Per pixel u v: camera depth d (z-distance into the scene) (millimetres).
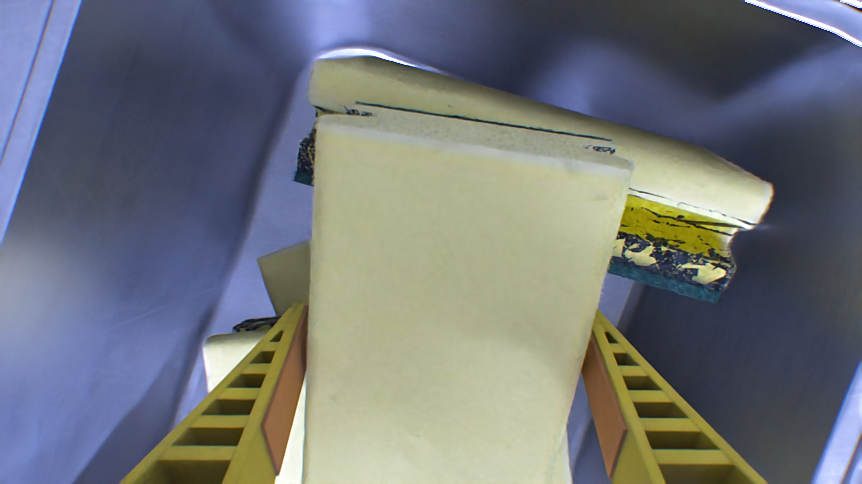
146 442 290
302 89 301
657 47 190
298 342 154
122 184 202
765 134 206
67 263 190
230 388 134
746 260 216
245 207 301
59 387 209
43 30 159
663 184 163
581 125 184
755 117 204
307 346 164
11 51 158
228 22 227
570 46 213
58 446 221
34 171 164
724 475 117
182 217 247
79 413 226
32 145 160
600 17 184
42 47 158
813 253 182
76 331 207
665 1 162
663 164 161
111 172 194
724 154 235
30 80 159
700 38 174
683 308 248
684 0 158
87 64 168
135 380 258
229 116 254
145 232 225
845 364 154
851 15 146
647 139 197
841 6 146
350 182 133
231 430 125
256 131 284
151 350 262
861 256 162
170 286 258
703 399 211
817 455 153
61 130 168
